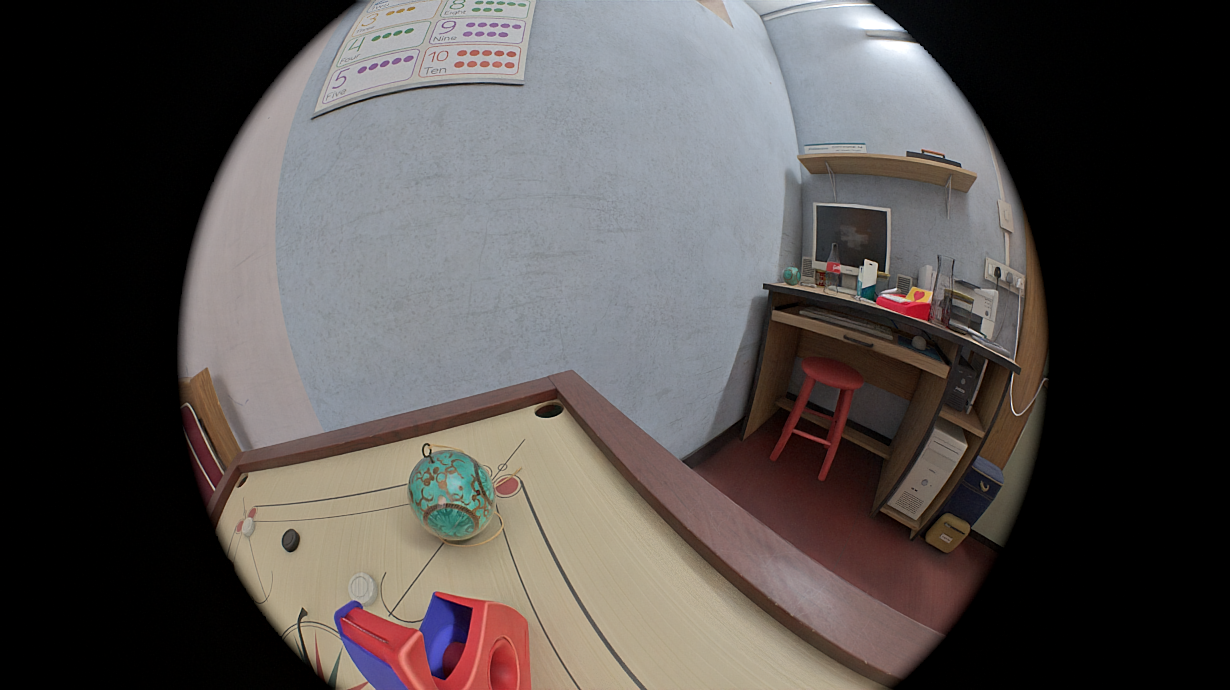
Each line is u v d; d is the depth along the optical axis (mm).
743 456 981
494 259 378
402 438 259
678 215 548
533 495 208
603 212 452
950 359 284
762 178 693
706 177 558
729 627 87
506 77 248
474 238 348
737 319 812
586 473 237
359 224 229
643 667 70
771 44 501
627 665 72
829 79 421
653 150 456
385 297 293
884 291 539
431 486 129
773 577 102
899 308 417
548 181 377
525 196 367
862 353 827
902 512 382
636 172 456
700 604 108
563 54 268
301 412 221
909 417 558
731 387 931
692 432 870
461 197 312
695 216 577
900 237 546
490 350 421
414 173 253
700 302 679
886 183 503
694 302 665
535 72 268
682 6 269
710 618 97
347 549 96
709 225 613
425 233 301
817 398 1111
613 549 158
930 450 328
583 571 140
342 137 140
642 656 78
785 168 771
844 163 578
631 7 237
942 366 294
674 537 164
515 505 195
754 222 725
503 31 180
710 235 626
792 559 110
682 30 328
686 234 579
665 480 202
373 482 182
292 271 168
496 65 224
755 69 513
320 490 137
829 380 676
